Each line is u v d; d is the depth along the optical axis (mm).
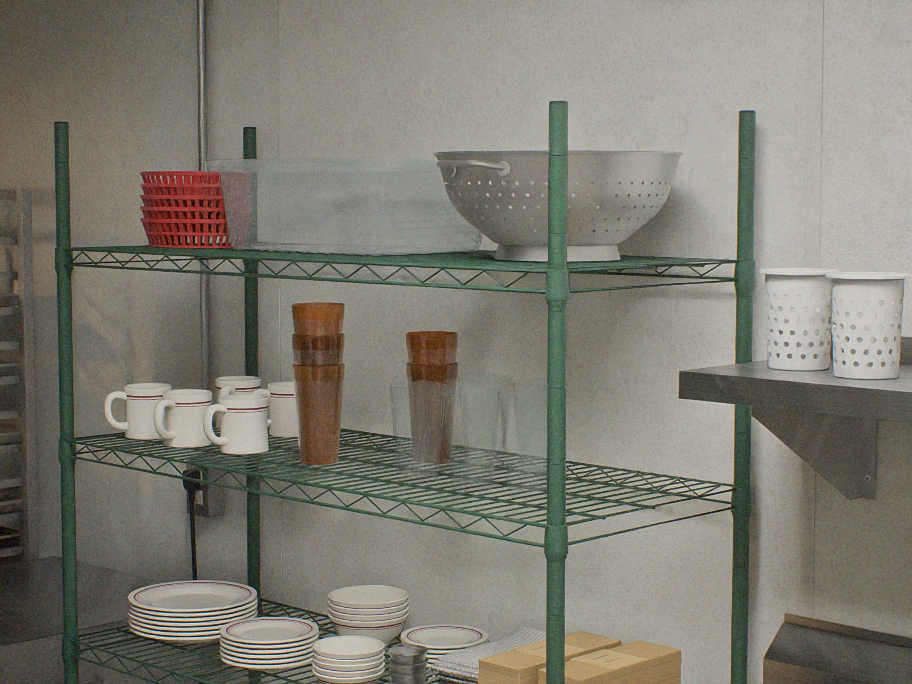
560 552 2381
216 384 3308
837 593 2634
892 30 2513
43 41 3990
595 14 2885
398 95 3213
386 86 3233
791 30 2629
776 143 2660
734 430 2686
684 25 2763
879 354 2388
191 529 3621
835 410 2260
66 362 3171
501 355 3076
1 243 3888
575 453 2972
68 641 3211
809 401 2286
